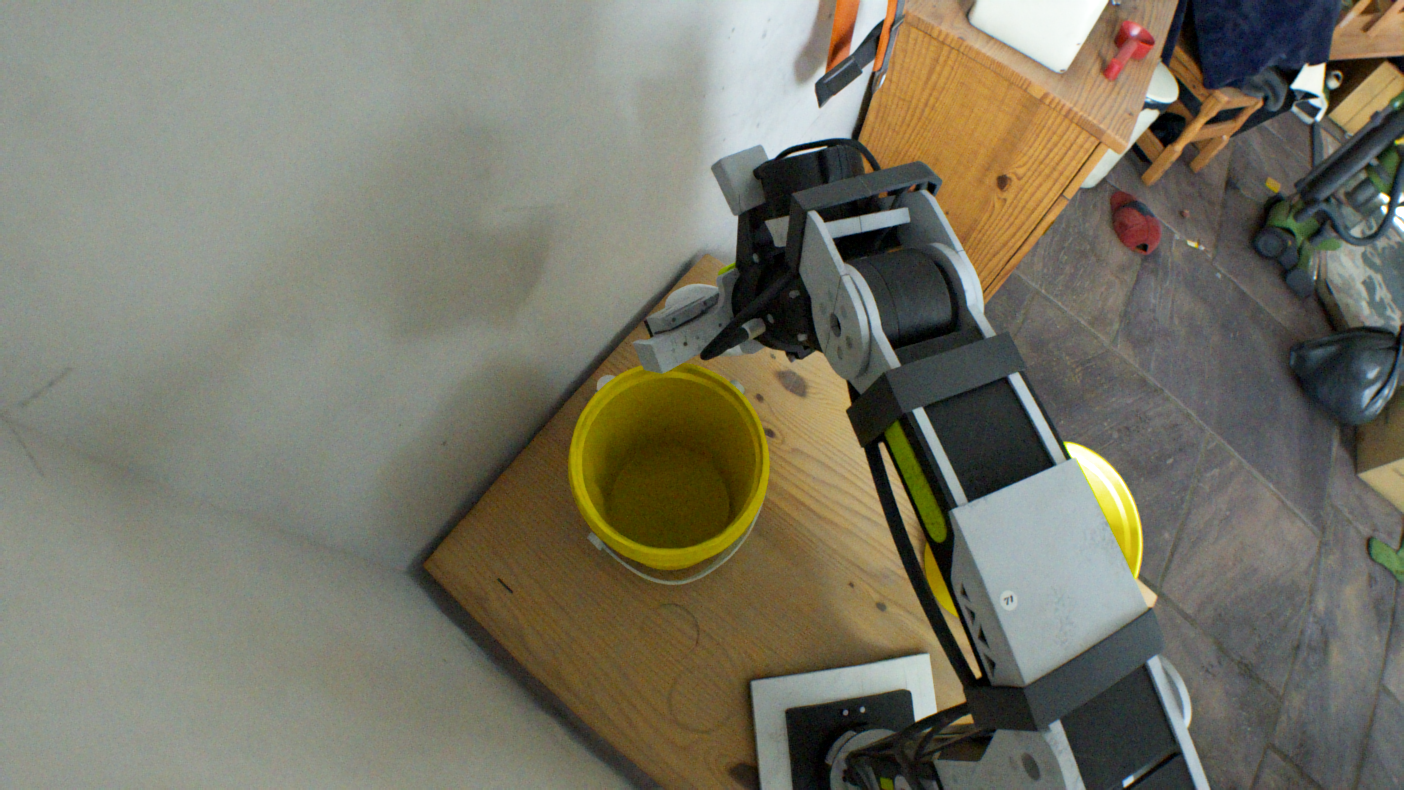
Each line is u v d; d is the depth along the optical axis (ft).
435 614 2.010
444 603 2.268
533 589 2.144
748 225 1.208
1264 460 4.511
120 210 0.651
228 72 0.677
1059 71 2.422
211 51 0.636
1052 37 2.307
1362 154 4.044
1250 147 6.302
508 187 1.402
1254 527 4.255
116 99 0.561
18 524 0.518
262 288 0.966
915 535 2.229
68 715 0.401
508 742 1.435
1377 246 5.715
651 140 1.803
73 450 0.751
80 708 0.421
